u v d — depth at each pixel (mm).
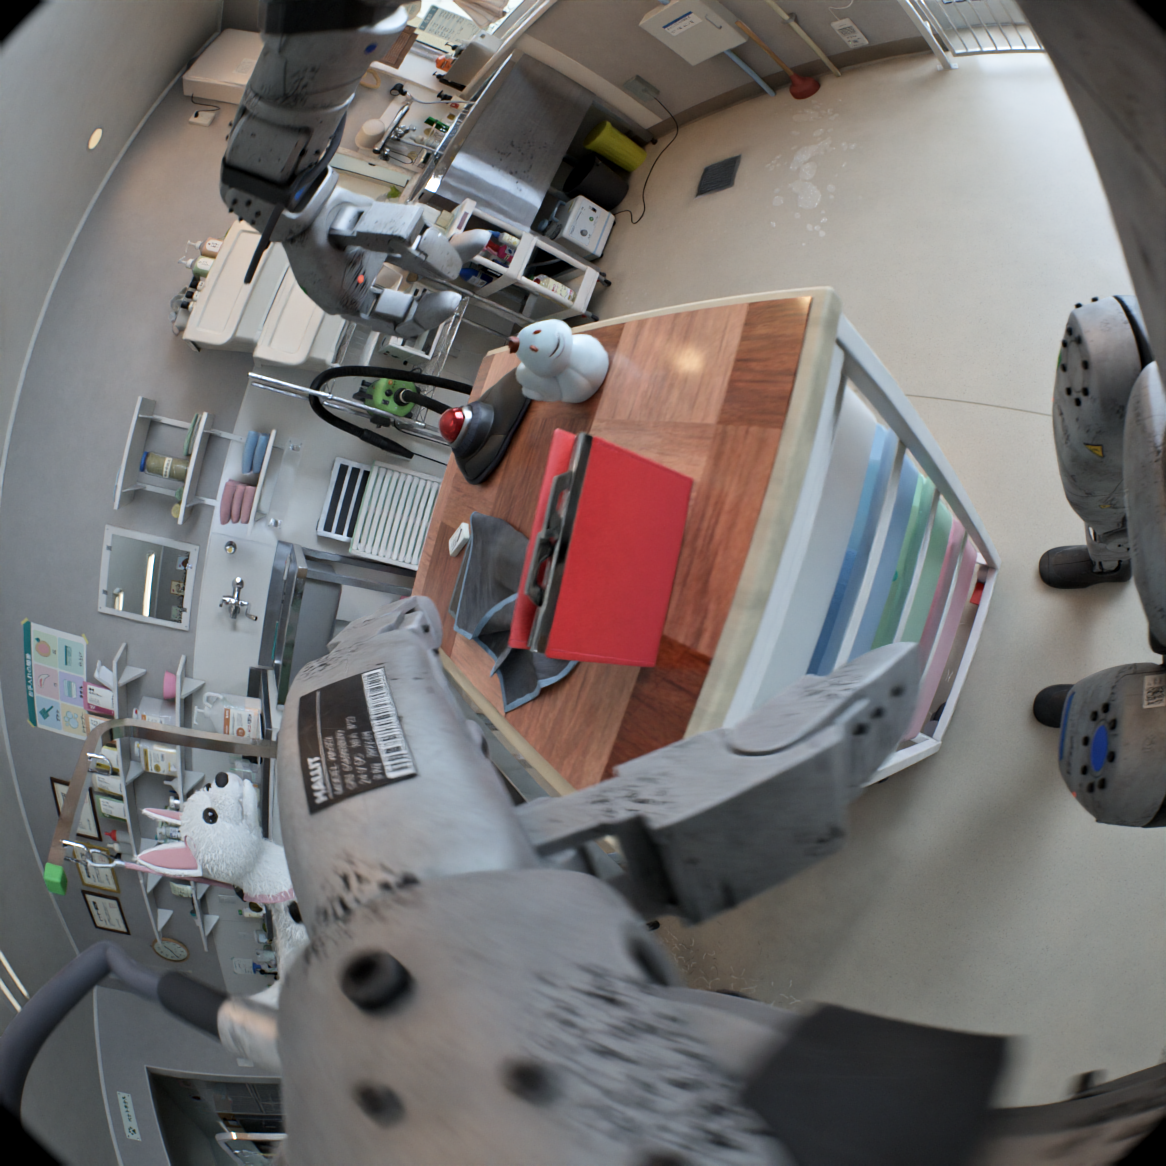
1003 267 714
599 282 1979
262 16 76
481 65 1529
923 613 530
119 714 1523
